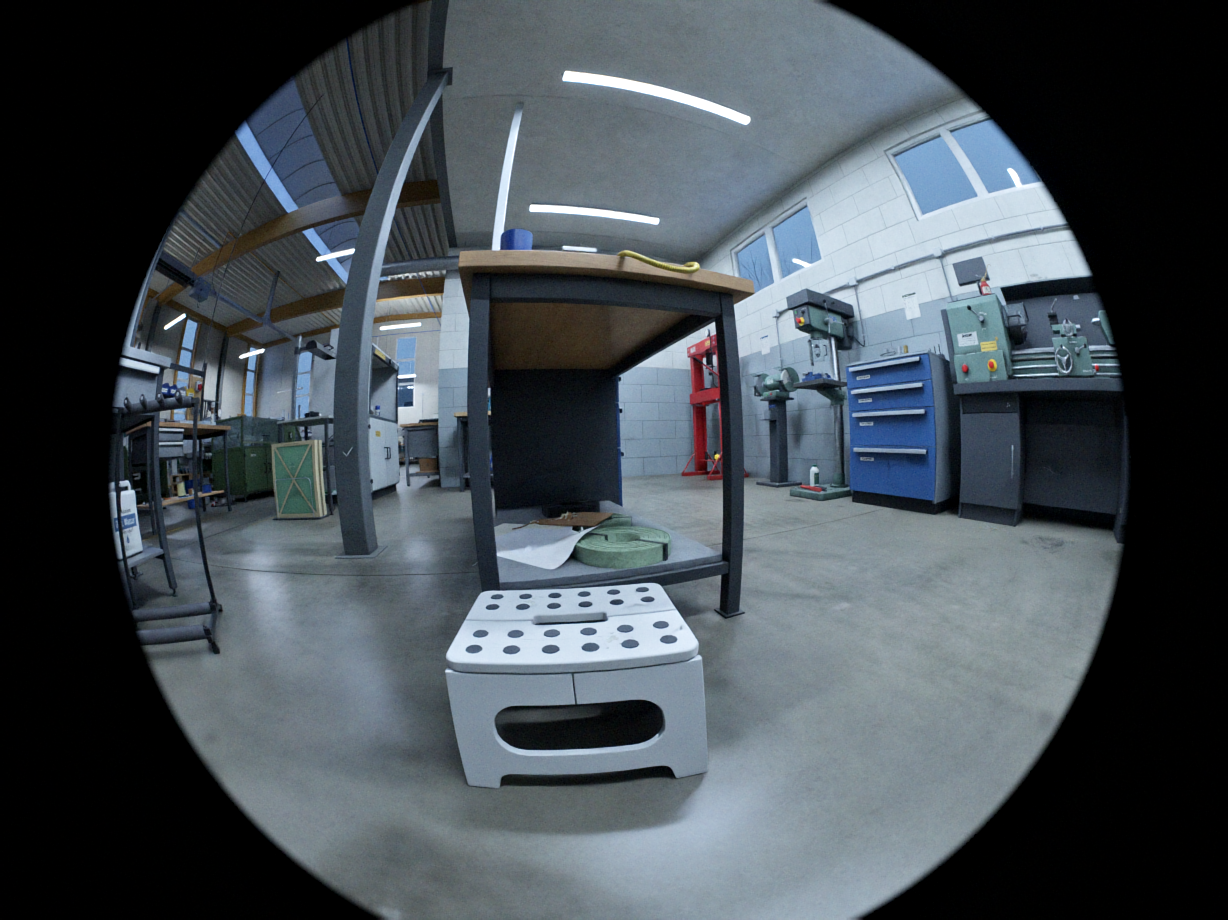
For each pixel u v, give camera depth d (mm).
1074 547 525
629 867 219
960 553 983
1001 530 1078
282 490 2057
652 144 2520
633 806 326
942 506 1662
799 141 2138
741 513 880
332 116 2320
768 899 130
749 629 805
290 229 4531
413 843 199
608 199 3511
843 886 104
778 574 1148
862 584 949
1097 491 486
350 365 1321
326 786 228
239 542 1282
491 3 540
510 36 973
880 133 1546
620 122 2196
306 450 2122
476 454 692
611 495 1867
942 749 248
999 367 1093
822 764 339
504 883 175
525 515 1507
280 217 4309
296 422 2267
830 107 1511
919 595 777
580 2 695
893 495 1952
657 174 3024
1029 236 693
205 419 2644
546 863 220
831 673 562
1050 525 865
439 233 8116
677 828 281
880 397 1971
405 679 578
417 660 658
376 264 1346
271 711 319
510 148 1842
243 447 2800
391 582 1110
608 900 165
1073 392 595
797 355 3467
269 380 11515
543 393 1740
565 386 1770
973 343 1258
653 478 4710
